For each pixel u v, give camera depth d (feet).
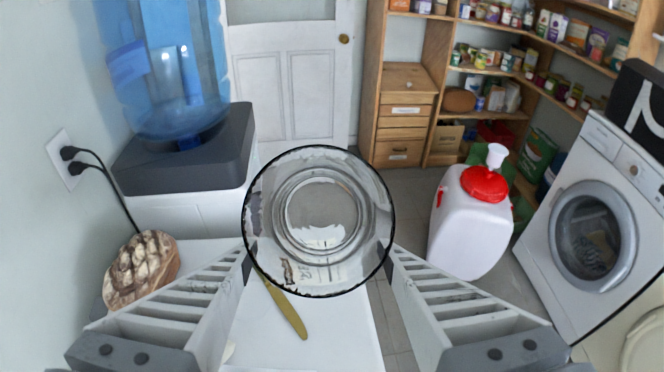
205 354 0.231
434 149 6.990
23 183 1.027
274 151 6.730
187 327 0.239
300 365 1.233
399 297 0.365
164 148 2.115
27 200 1.053
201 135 2.358
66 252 1.350
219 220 2.145
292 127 6.420
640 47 2.623
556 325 3.683
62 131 1.361
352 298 1.534
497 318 0.254
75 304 1.335
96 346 0.184
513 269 4.760
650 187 2.145
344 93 6.023
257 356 1.254
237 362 1.220
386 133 6.477
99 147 1.812
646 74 2.087
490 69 5.719
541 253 4.214
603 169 2.908
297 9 5.487
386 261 0.432
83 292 1.446
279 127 6.350
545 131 5.951
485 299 0.291
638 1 2.289
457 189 4.120
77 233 1.490
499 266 4.834
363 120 7.001
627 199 2.518
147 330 0.235
